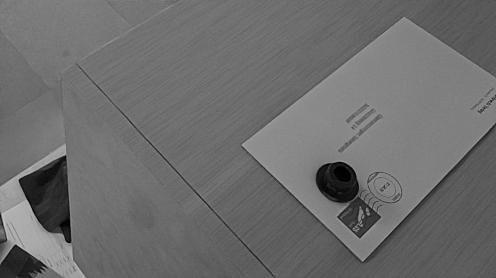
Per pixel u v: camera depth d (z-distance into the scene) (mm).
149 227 498
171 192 429
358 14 552
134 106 479
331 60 514
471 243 406
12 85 2470
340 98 485
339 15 550
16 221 1281
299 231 410
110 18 2734
